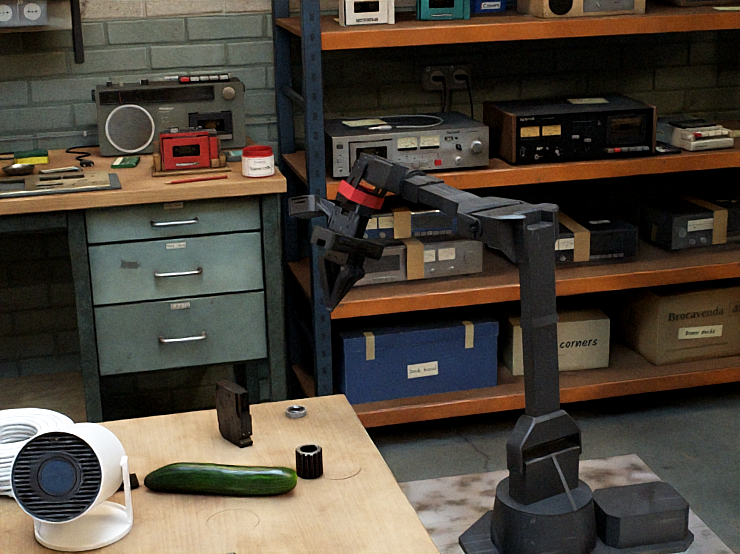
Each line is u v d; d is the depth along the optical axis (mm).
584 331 3723
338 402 1875
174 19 3546
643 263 3654
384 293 3442
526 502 1568
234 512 1551
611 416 3767
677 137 3592
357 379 3527
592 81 3904
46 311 3697
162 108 3410
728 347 3825
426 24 3284
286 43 3563
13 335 3696
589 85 3906
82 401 3474
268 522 1524
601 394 3653
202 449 1728
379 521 1519
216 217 3152
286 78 3592
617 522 1595
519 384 3659
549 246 1525
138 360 3211
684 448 3542
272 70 3652
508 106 3529
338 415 1829
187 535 1498
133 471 1668
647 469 1840
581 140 3434
